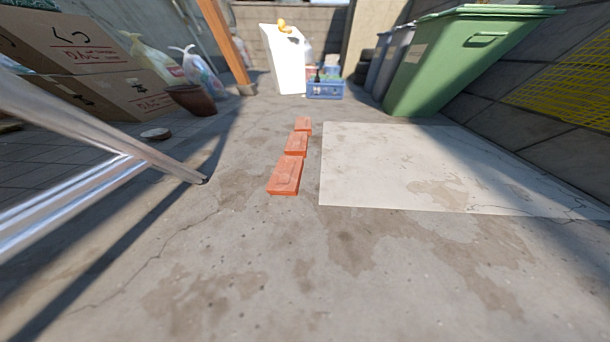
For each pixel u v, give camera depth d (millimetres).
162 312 231
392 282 267
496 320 231
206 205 389
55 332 213
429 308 241
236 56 1030
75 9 1037
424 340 214
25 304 235
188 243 313
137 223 346
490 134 716
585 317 236
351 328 221
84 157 544
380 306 241
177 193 419
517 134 618
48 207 186
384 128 802
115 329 216
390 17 1587
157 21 1535
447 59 626
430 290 259
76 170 487
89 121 213
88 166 505
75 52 570
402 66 817
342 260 293
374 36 1747
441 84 736
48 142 622
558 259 303
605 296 257
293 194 399
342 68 2572
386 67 1036
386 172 508
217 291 252
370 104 1174
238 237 325
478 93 788
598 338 219
